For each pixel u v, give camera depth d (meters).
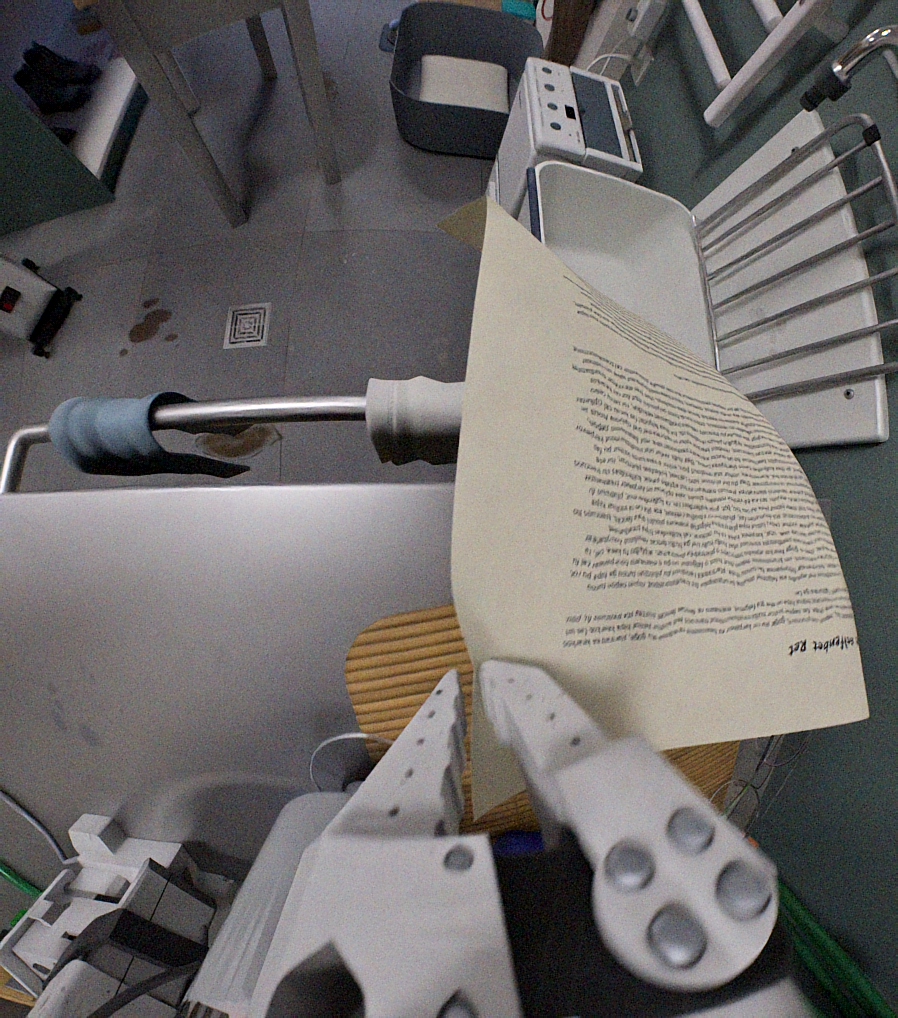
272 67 0.739
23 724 0.114
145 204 0.781
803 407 0.349
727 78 0.256
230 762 0.137
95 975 0.050
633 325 0.161
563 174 0.442
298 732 0.141
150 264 0.821
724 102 0.283
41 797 0.117
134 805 0.129
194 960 0.076
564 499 0.128
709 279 0.454
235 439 0.937
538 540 0.125
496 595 0.119
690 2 0.240
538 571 0.124
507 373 0.122
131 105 0.655
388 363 0.986
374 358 0.979
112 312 0.815
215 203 0.833
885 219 0.195
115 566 0.122
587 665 0.127
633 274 0.654
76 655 0.120
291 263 0.908
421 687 0.144
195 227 0.833
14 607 0.111
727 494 0.151
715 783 0.183
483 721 0.101
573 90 0.461
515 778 0.103
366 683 0.140
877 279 0.211
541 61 0.442
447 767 0.064
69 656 0.119
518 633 0.121
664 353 0.163
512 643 0.120
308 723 0.141
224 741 0.135
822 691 0.109
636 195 0.462
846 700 0.103
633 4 0.359
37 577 0.114
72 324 0.786
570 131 0.469
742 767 0.190
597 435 0.134
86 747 0.123
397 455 0.278
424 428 0.196
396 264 0.958
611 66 0.526
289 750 0.141
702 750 0.175
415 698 0.144
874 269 0.227
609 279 0.661
